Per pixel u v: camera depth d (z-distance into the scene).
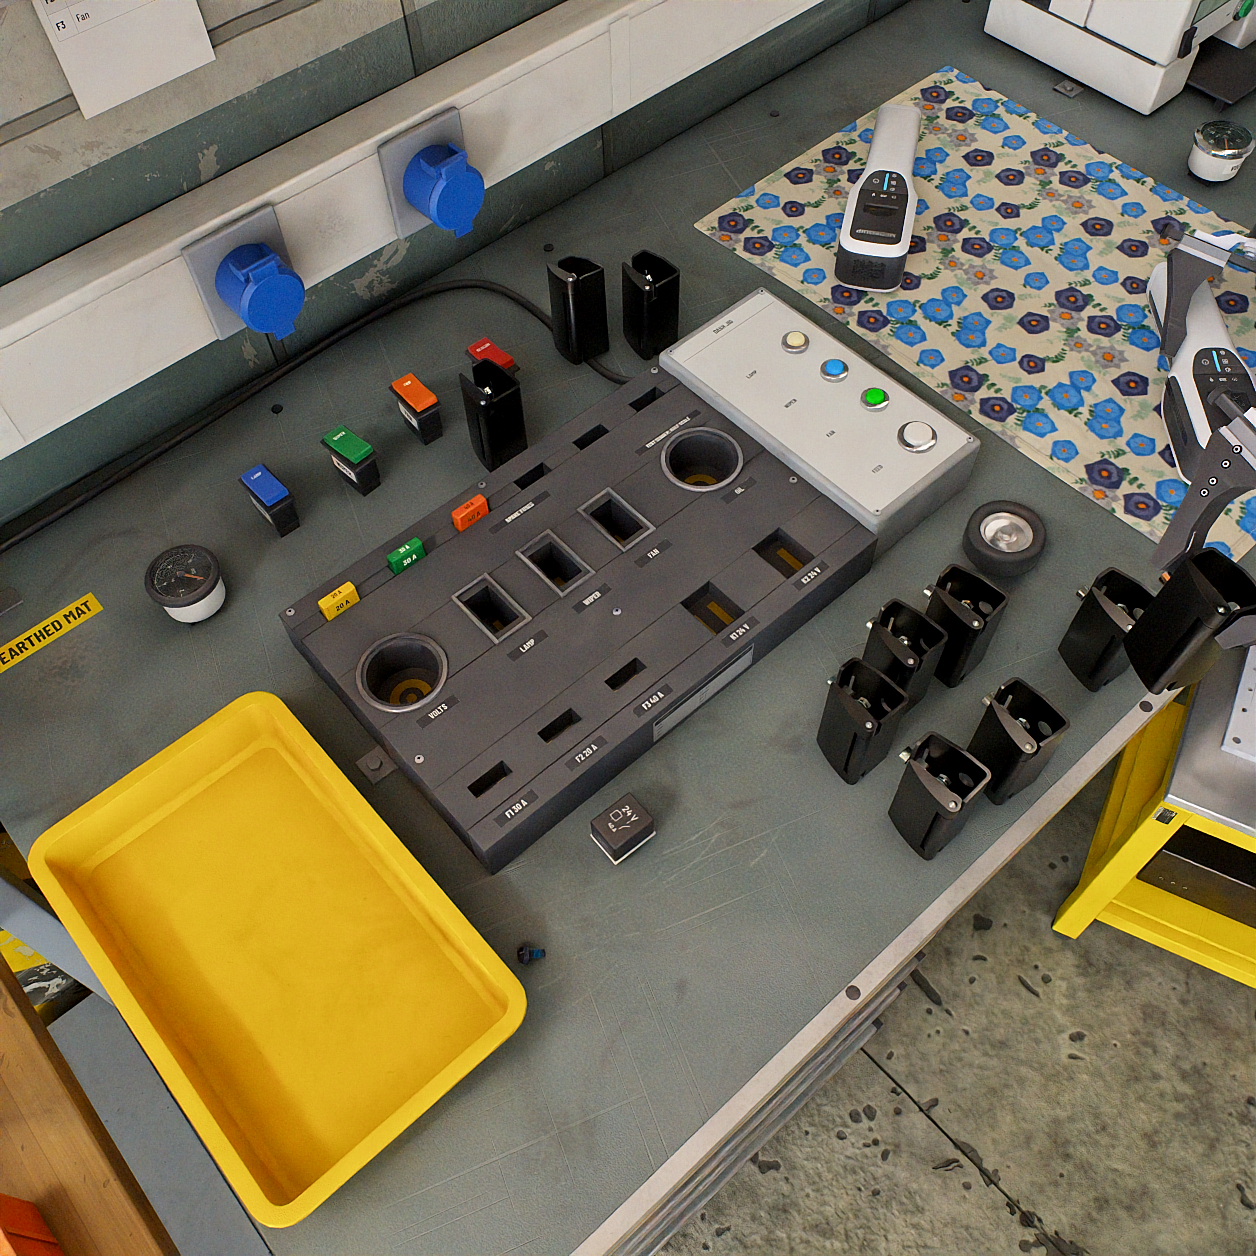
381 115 0.961
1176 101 1.266
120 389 0.935
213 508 1.002
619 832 0.793
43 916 1.268
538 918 0.801
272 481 0.953
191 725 0.889
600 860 0.822
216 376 1.053
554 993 0.773
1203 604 0.684
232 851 0.829
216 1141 0.688
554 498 0.938
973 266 1.134
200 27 0.838
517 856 0.825
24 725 0.893
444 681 0.848
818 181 1.209
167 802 0.846
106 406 0.995
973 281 1.122
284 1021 0.765
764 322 1.020
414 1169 0.718
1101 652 0.848
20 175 0.825
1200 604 0.686
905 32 1.349
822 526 0.915
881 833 0.827
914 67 1.312
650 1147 0.721
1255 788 1.294
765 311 1.028
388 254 1.097
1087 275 1.122
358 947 0.790
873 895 0.803
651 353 1.076
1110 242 1.146
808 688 0.891
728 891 0.807
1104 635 0.836
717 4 1.106
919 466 0.929
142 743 0.882
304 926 0.798
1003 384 1.050
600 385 1.066
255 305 0.904
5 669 0.920
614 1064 0.748
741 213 1.186
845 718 0.795
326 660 0.862
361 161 0.949
